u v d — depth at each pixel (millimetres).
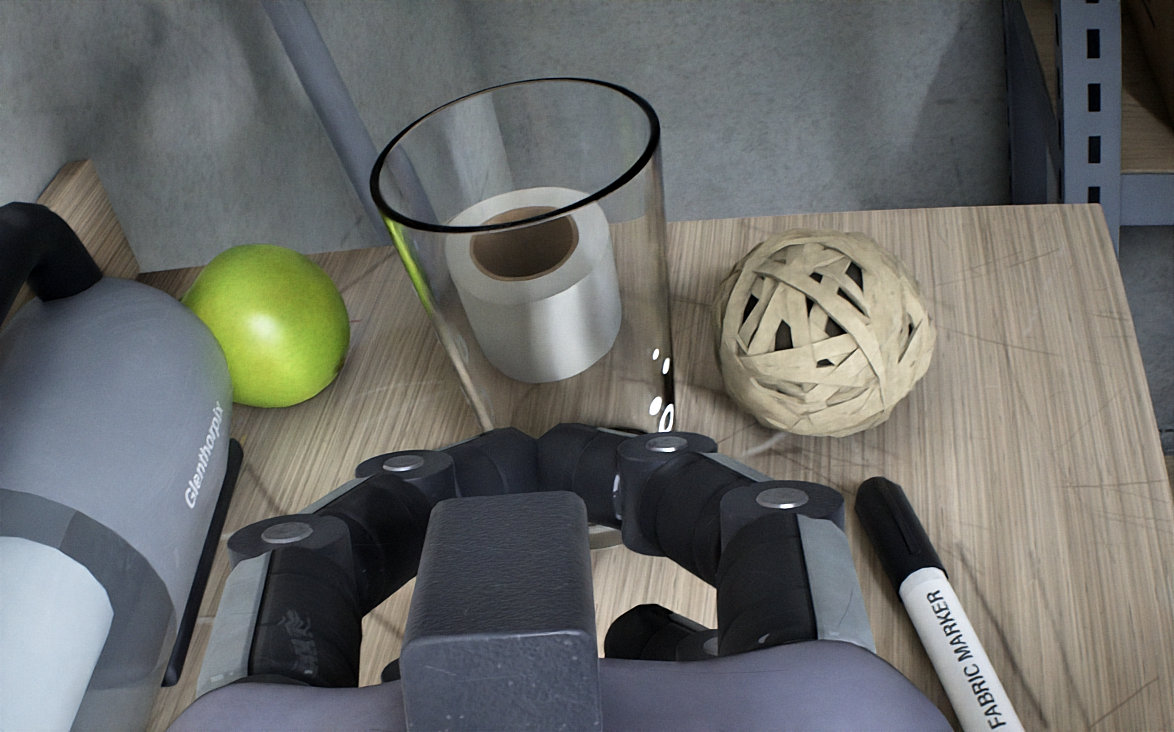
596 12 1272
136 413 461
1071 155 814
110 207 674
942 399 500
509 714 103
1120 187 824
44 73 644
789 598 162
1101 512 444
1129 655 402
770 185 1372
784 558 173
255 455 571
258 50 871
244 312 542
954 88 1246
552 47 1309
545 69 1329
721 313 482
